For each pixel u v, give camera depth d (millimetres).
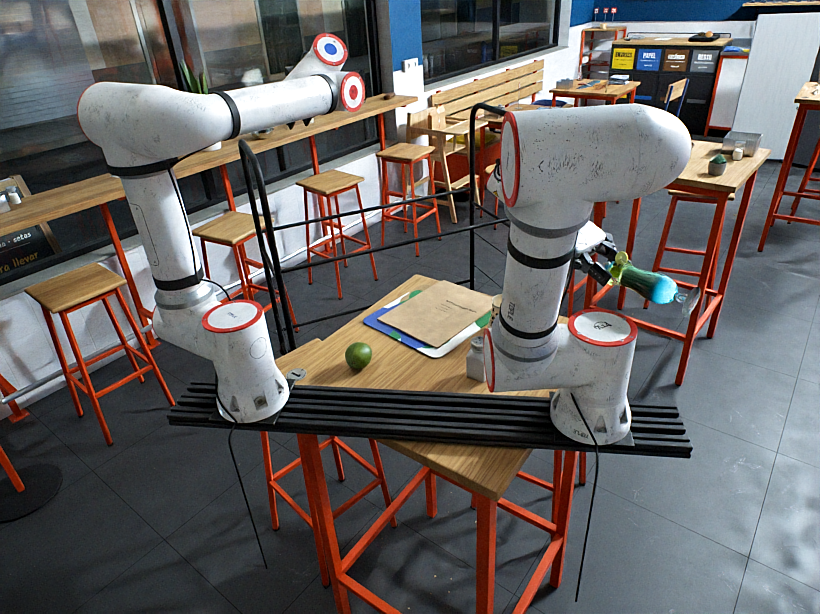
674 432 1043
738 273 3663
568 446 1041
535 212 685
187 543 2127
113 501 2325
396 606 1867
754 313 3249
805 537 1997
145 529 2194
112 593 1968
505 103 5868
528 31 18396
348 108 1154
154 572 2030
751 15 6121
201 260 3502
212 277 3602
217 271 3620
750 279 3587
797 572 1887
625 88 5477
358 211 2870
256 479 2382
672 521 2086
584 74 7303
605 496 2201
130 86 898
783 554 1946
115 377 3075
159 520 2227
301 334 3339
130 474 2449
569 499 1655
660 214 4577
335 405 1159
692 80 6314
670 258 3901
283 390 1155
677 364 2885
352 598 1900
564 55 6791
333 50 1233
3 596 1983
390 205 2925
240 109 934
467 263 4018
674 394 2689
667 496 2184
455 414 1108
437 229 4341
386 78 4503
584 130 629
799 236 4079
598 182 645
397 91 4540
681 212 4587
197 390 1233
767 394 2651
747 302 3355
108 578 2020
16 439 2688
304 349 1905
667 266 3803
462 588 1908
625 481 2258
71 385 2699
